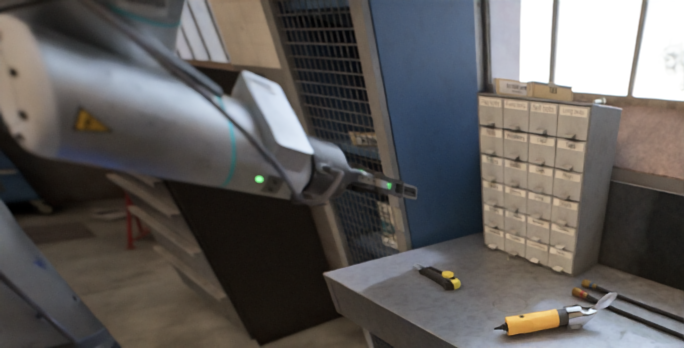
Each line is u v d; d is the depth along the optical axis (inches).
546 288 36.40
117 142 11.38
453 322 28.97
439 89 38.68
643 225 38.54
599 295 36.27
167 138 12.18
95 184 143.64
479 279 36.61
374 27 31.40
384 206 51.89
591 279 39.64
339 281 33.10
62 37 10.49
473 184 47.98
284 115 14.90
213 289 70.64
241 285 69.81
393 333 31.45
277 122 14.46
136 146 11.75
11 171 116.14
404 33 33.59
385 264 37.41
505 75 52.35
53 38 10.20
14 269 14.99
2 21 9.60
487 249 44.48
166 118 11.99
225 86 57.56
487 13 45.12
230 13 58.50
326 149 17.38
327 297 85.10
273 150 14.35
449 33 37.20
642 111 39.55
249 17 56.08
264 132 14.32
